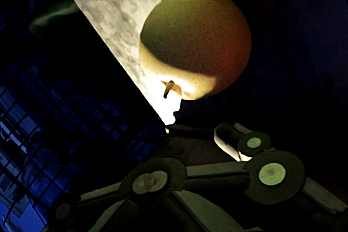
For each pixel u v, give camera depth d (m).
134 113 2.232
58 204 0.076
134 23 0.266
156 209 0.061
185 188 0.062
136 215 0.061
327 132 0.223
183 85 0.165
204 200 0.058
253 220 0.056
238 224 0.052
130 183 0.071
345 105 0.187
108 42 0.321
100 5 0.271
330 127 0.216
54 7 0.989
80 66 1.188
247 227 0.057
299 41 0.174
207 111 0.317
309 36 0.165
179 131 0.354
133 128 2.225
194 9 0.149
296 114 0.233
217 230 0.050
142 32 0.169
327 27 0.149
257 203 0.052
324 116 0.212
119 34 0.295
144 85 0.354
